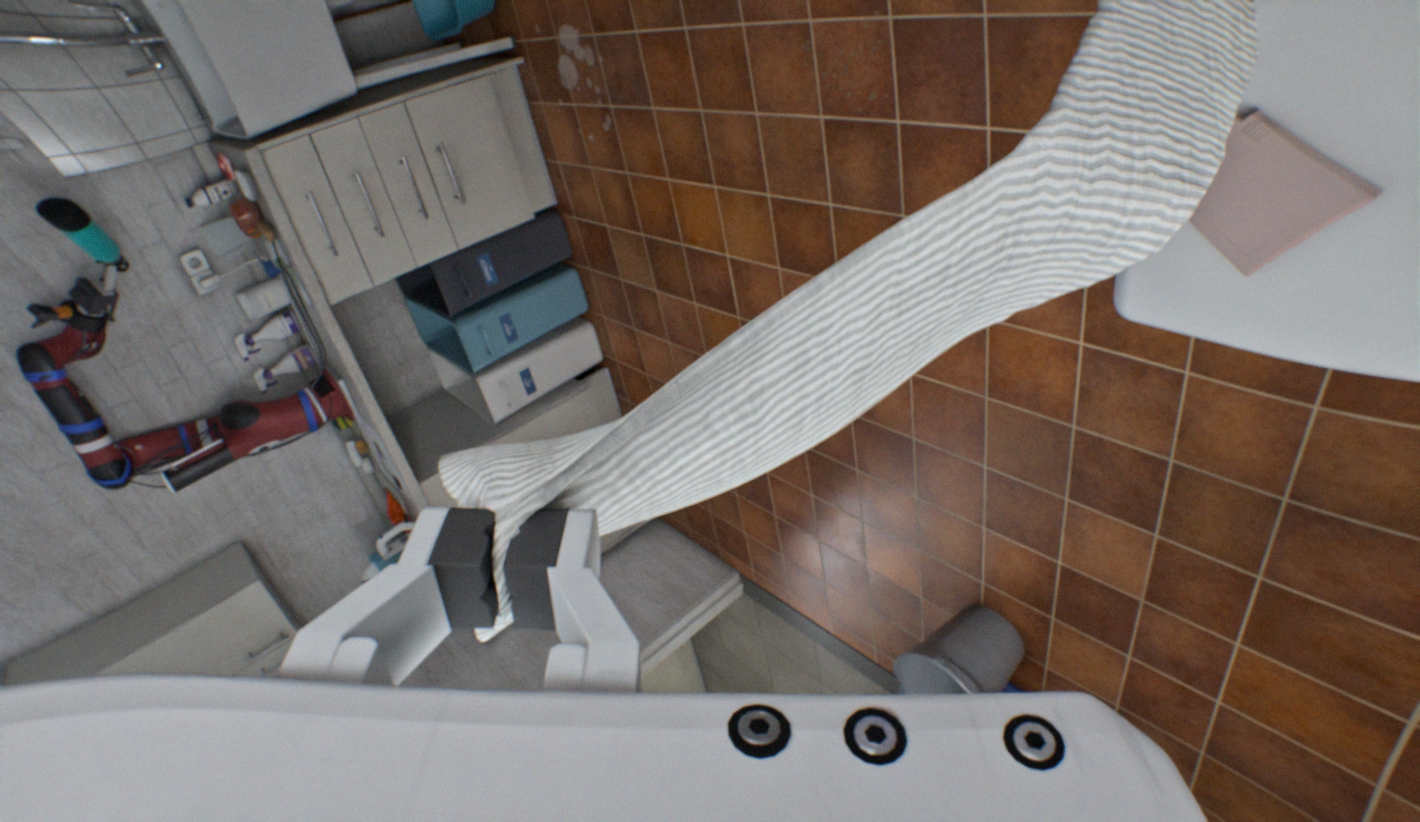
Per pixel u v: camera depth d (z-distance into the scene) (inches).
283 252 85.93
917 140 58.80
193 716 3.82
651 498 7.02
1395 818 57.96
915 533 83.53
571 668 4.51
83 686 4.01
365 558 127.26
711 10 67.91
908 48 55.29
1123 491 60.21
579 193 101.76
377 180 88.70
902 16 54.27
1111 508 61.93
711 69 71.74
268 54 76.82
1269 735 60.70
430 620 5.39
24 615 98.06
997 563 75.89
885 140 61.05
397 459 100.17
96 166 87.63
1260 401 48.15
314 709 3.89
